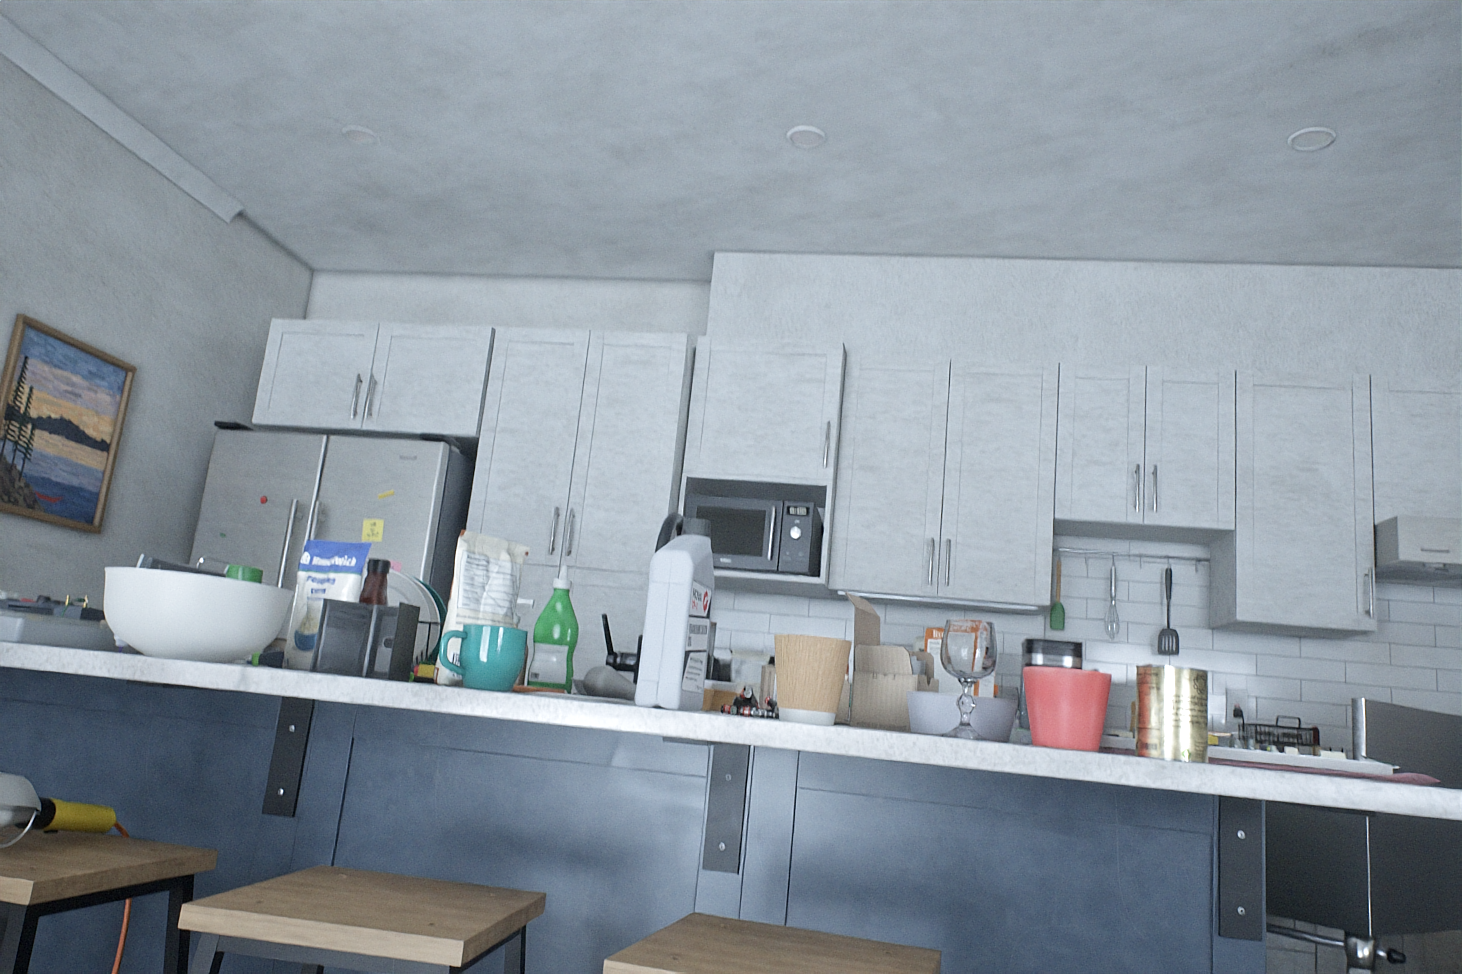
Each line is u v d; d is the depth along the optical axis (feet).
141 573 4.930
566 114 11.212
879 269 13.807
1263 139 10.405
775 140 11.311
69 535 11.932
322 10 9.856
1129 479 12.651
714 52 9.897
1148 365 12.977
